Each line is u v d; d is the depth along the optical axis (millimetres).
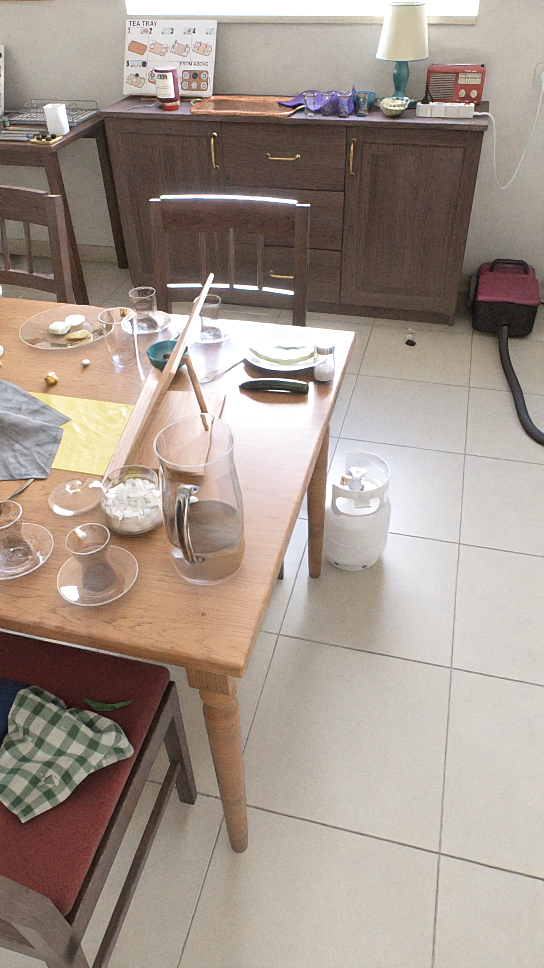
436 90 2770
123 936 1262
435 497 2190
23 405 1295
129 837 1398
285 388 1302
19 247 3834
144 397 1263
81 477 1128
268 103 2865
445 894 1304
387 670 1693
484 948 1235
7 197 1864
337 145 2703
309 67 2916
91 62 3124
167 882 1331
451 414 2549
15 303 1649
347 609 1844
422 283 2976
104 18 2994
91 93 3211
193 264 3193
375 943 1245
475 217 3136
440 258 2889
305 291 1800
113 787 1016
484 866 1341
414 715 1597
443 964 1218
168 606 912
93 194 3533
